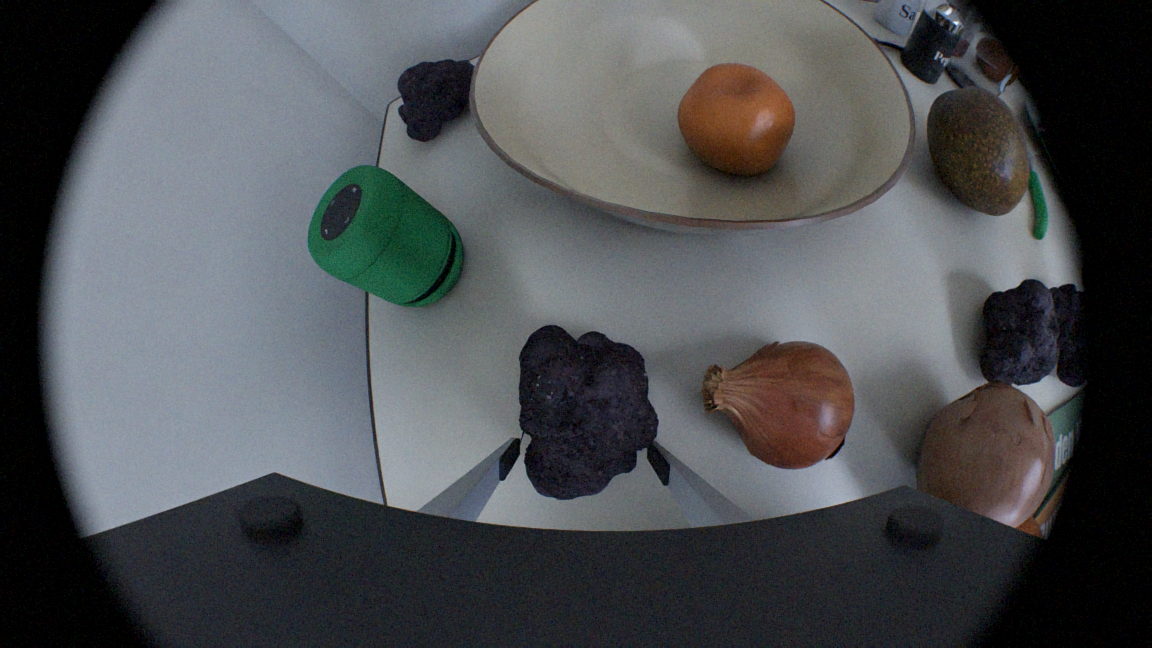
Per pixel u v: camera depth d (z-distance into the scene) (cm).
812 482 12.0
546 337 14.0
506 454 11.8
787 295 14.0
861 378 12.2
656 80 17.8
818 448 9.0
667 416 14.6
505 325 17.7
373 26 19.9
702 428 14.1
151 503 6.3
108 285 5.9
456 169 21.2
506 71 16.0
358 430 21.9
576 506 14.9
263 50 14.3
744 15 14.4
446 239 16.6
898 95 8.3
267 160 16.6
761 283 14.5
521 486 15.8
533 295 17.6
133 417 6.7
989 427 5.5
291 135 18.8
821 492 11.8
